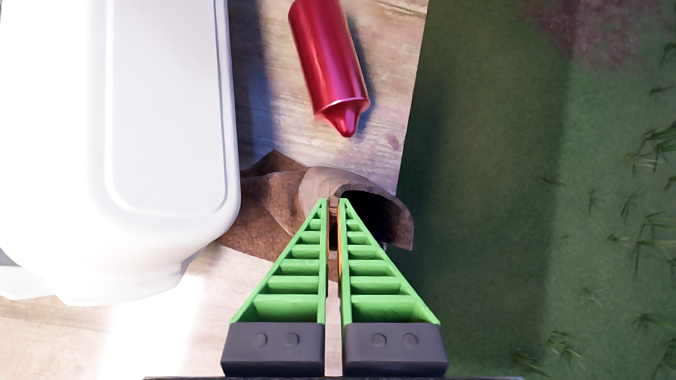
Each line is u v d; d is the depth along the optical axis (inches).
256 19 14.34
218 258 12.69
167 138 8.36
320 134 13.92
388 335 4.04
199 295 12.41
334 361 12.65
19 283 7.75
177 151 8.50
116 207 7.11
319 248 5.27
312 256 5.36
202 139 9.20
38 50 7.77
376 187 8.17
